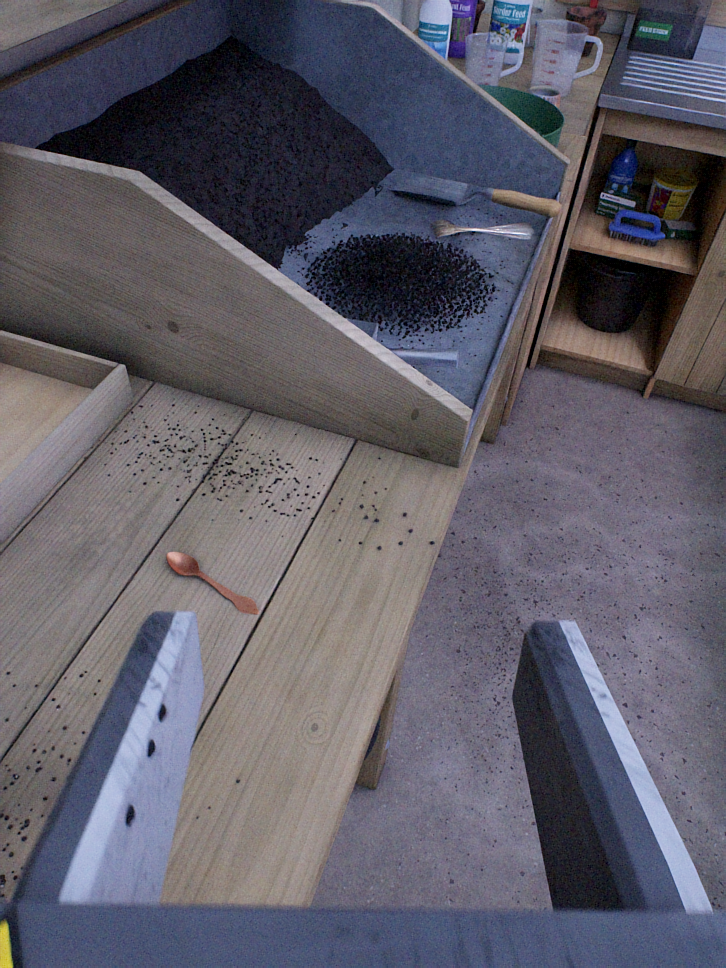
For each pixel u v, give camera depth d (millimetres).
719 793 1476
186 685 121
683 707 1605
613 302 2316
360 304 1051
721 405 2322
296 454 846
